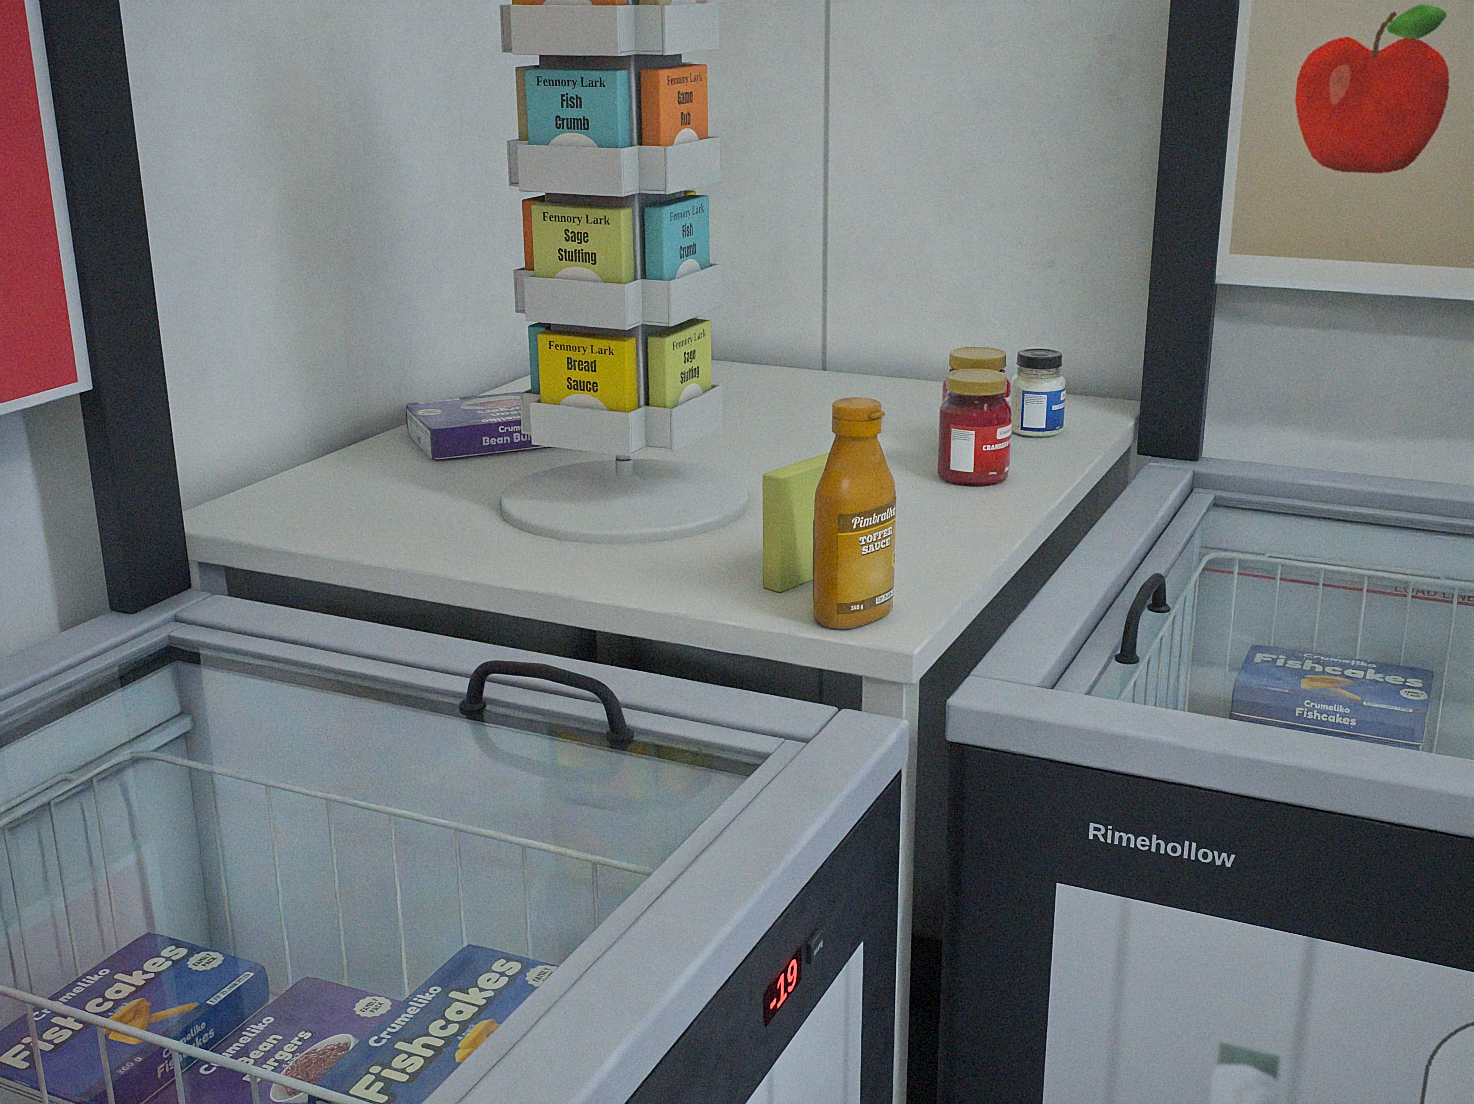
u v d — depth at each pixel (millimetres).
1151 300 1851
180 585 1500
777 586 1378
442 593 1434
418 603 2019
